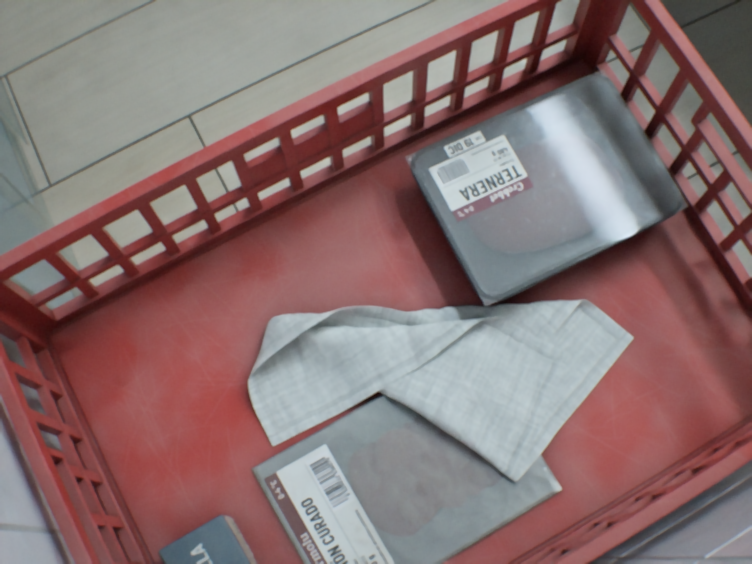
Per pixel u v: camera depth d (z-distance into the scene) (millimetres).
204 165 696
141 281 832
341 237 842
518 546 766
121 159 1230
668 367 806
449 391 781
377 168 860
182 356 813
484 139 818
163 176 690
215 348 815
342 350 798
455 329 795
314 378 805
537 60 848
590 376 804
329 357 802
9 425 677
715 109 713
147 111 1249
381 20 1284
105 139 1239
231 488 781
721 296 823
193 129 1241
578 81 834
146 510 777
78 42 1282
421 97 794
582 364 807
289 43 1275
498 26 736
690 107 1244
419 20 1283
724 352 809
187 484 783
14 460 648
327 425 794
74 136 1241
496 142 817
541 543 767
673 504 620
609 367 806
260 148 1232
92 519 670
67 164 1230
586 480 780
